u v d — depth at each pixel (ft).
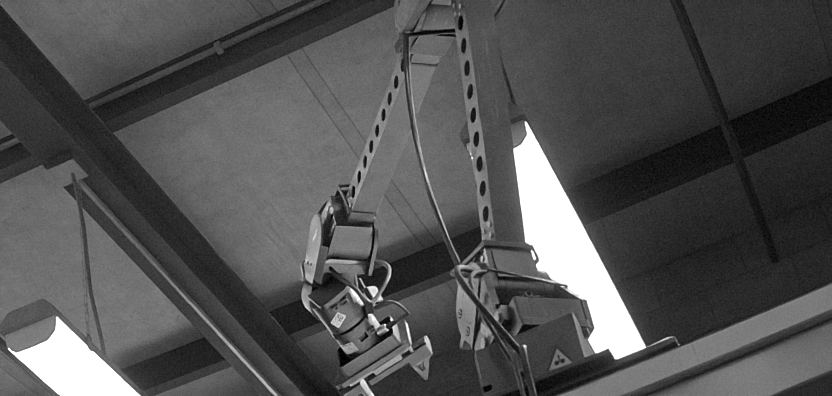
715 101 17.166
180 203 20.413
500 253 4.846
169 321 22.277
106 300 21.822
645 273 21.954
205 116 19.349
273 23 17.934
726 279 21.116
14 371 23.019
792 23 18.306
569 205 14.372
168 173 20.023
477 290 4.751
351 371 6.657
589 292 15.038
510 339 4.328
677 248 21.593
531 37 18.431
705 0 18.003
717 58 18.734
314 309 6.650
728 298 20.931
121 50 18.570
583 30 18.352
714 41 18.507
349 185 6.551
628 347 15.750
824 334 3.885
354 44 18.542
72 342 15.549
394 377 23.428
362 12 17.617
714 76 18.984
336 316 6.599
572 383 4.274
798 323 3.916
